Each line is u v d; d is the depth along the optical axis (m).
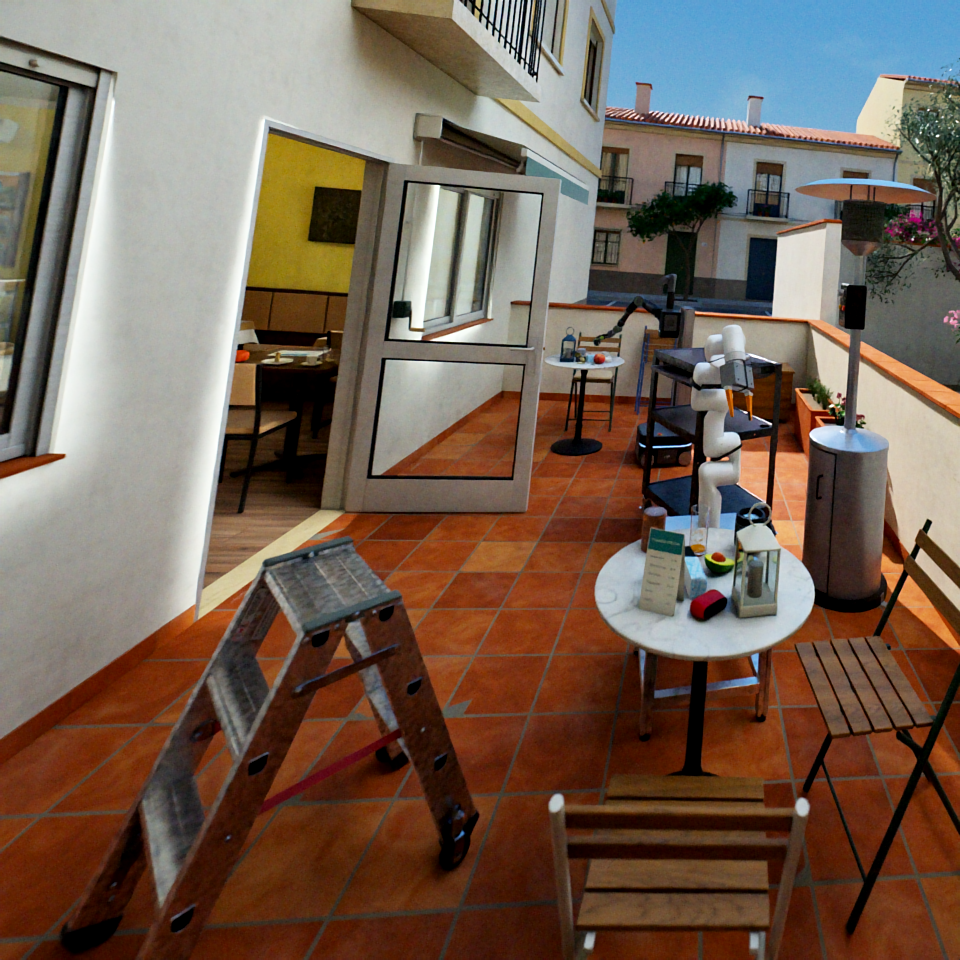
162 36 2.023
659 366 3.647
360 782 1.744
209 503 2.396
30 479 1.725
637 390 5.942
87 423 1.878
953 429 2.863
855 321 3.080
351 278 3.500
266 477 3.755
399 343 3.479
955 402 2.984
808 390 5.512
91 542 1.923
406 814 1.659
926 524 1.980
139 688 2.020
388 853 1.551
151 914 1.373
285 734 1.274
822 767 1.928
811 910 1.499
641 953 1.378
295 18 2.654
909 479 3.357
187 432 2.262
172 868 1.221
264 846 1.543
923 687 2.339
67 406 1.813
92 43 1.797
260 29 2.456
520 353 3.599
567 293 8.815
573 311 6.226
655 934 1.418
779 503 3.994
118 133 1.900
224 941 1.333
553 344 6.174
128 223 1.958
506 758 1.865
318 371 3.707
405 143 3.717
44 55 1.693
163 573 2.207
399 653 1.456
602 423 5.477
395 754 1.793
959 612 1.657
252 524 3.165
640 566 1.748
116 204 1.913
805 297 7.753
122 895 1.337
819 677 1.689
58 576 1.827
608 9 9.997
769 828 0.933
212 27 2.221
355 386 3.460
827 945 1.425
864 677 1.704
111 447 1.964
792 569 1.801
